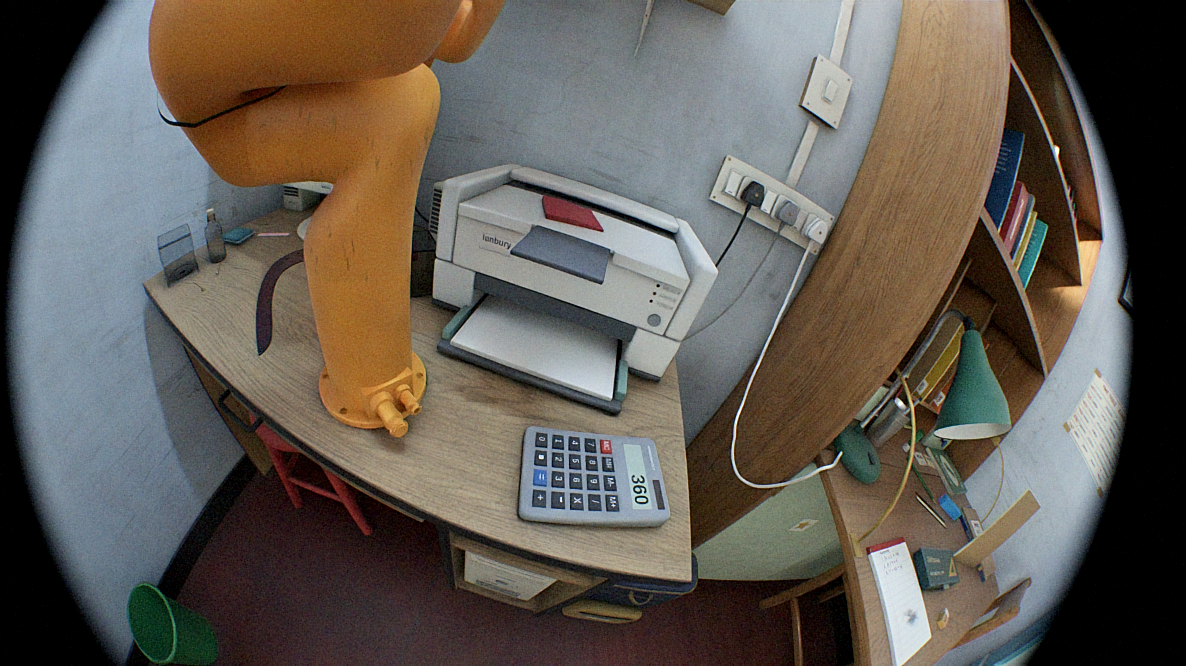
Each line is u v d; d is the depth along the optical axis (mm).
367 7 61
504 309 467
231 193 425
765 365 657
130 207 163
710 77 437
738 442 657
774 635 654
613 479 291
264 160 120
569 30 433
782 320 637
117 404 176
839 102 367
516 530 243
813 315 530
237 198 449
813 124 418
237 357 258
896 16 202
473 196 399
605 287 392
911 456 243
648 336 416
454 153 597
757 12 336
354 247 186
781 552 645
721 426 760
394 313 245
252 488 619
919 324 269
